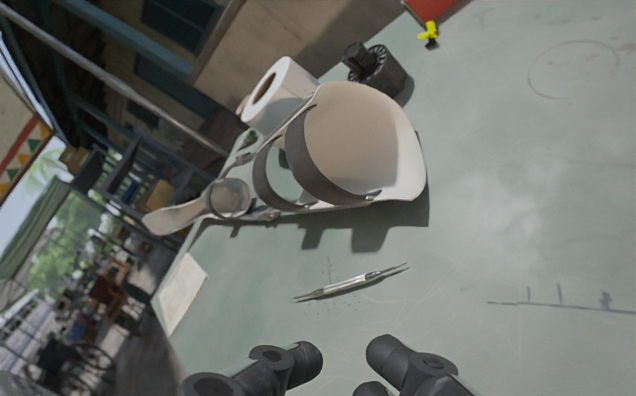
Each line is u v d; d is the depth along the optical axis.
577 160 0.054
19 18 1.067
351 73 0.302
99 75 1.099
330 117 0.265
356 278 0.165
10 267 4.619
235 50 1.315
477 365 0.056
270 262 0.304
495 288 0.070
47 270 18.747
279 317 0.220
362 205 0.202
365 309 0.144
